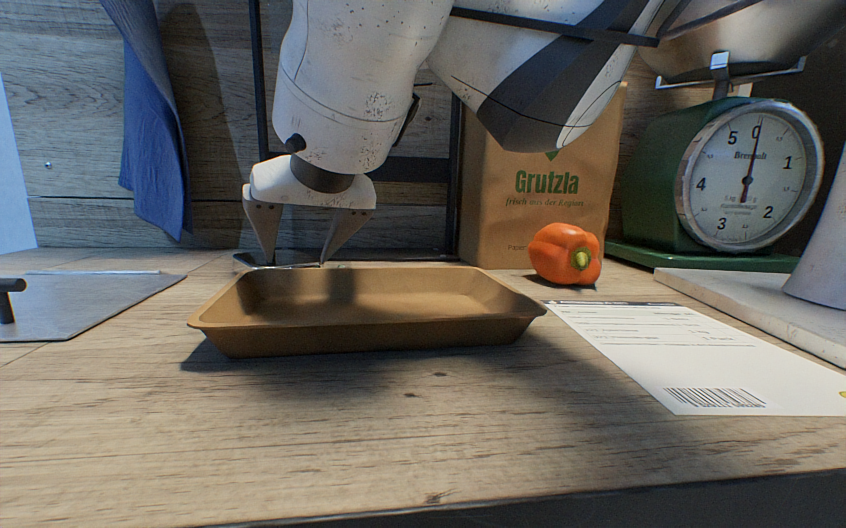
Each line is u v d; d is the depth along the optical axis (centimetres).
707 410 20.7
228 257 58.6
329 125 23.5
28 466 15.4
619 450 17.4
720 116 49.8
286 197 30.9
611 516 15.2
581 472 16.0
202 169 63.0
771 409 21.0
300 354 25.8
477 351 27.5
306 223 67.2
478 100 25.3
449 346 27.7
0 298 28.4
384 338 26.0
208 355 25.6
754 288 41.3
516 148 26.3
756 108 48.8
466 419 19.4
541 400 21.3
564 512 14.8
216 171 63.4
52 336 26.9
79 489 14.4
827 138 61.9
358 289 39.2
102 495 14.1
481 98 24.9
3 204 62.2
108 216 62.7
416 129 66.0
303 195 31.4
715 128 49.1
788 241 67.6
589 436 18.3
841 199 35.4
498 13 21.5
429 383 22.8
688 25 21.7
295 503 14.0
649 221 59.3
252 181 30.7
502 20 21.6
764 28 46.3
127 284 40.6
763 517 16.4
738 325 34.6
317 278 38.6
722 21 47.3
